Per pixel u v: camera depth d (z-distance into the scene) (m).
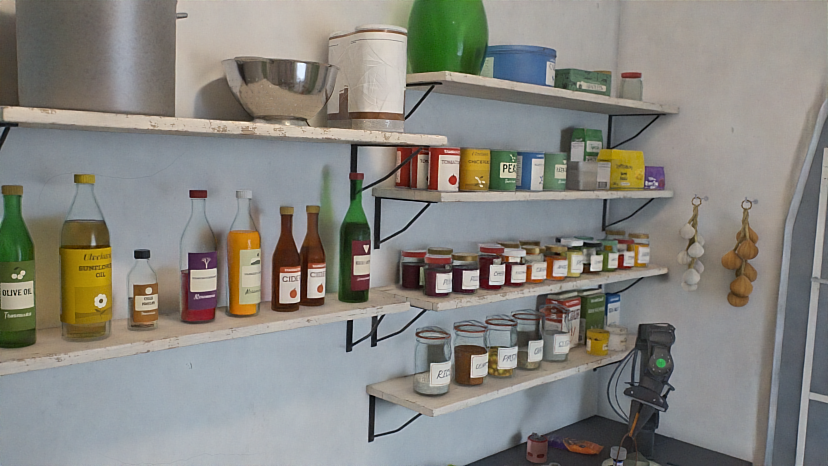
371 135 1.508
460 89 1.924
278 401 1.781
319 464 1.889
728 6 2.383
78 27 1.137
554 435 2.497
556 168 2.085
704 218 2.473
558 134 2.464
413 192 1.808
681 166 2.521
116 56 1.161
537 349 2.154
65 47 1.139
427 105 2.030
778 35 2.280
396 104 1.594
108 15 1.149
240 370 1.699
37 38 1.147
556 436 2.488
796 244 2.228
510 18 2.236
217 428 1.672
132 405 1.527
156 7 1.204
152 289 1.389
